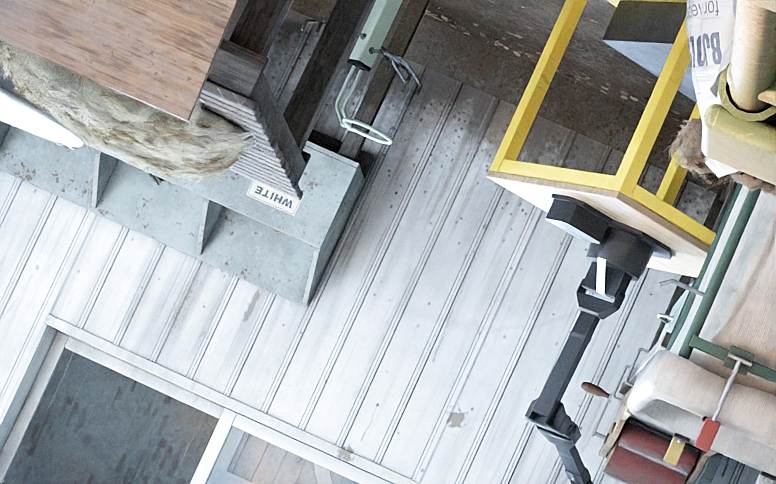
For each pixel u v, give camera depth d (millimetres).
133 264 5899
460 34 5965
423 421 5799
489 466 5773
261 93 3715
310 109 4483
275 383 5827
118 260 5902
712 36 3026
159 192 5903
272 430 5917
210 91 3620
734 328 3531
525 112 4339
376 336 5841
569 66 5786
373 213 5894
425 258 5864
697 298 3866
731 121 1254
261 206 5640
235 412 5929
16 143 5942
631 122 5906
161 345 5856
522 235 5864
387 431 5796
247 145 4068
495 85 5938
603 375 5799
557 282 5844
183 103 3304
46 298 5890
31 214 5933
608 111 5914
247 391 5831
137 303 5877
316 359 5837
